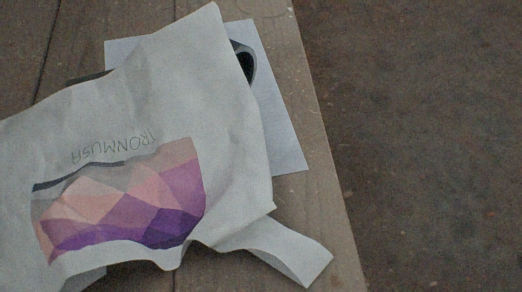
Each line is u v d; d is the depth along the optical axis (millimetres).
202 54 568
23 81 728
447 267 1479
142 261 534
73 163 582
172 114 577
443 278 1457
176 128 572
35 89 719
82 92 626
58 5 856
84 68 743
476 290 1430
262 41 769
